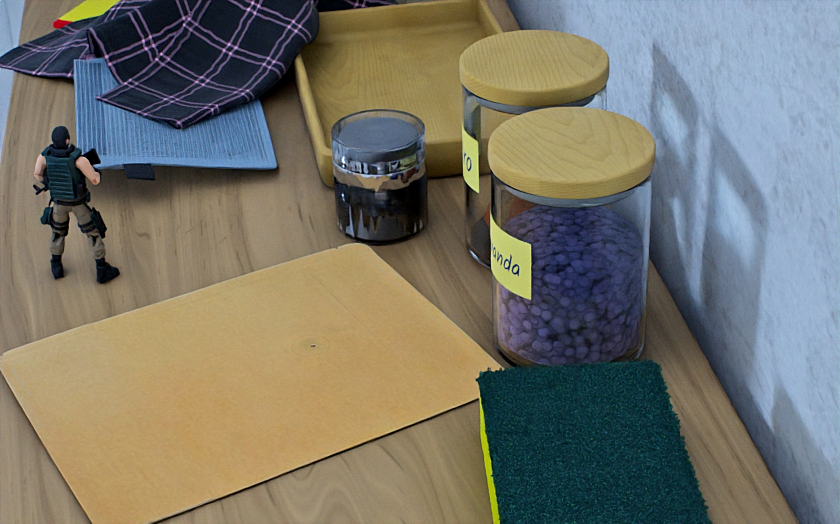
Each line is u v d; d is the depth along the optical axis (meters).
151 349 0.939
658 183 1.023
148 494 0.822
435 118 1.187
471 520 0.799
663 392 0.819
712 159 0.906
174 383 0.908
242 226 1.067
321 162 1.100
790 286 0.802
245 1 1.251
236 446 0.855
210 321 0.963
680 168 0.971
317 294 0.984
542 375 0.836
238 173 1.134
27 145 1.185
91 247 1.000
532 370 0.839
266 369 0.916
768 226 0.825
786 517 0.792
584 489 0.754
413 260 1.021
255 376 0.911
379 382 0.901
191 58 1.236
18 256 1.043
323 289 0.989
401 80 1.248
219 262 1.027
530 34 1.001
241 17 1.248
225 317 0.966
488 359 0.918
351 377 0.907
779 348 0.829
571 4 1.209
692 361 0.912
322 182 1.118
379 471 0.835
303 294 0.985
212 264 1.026
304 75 1.204
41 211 1.096
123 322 0.963
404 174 1.018
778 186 0.804
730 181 0.879
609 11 1.099
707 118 0.907
